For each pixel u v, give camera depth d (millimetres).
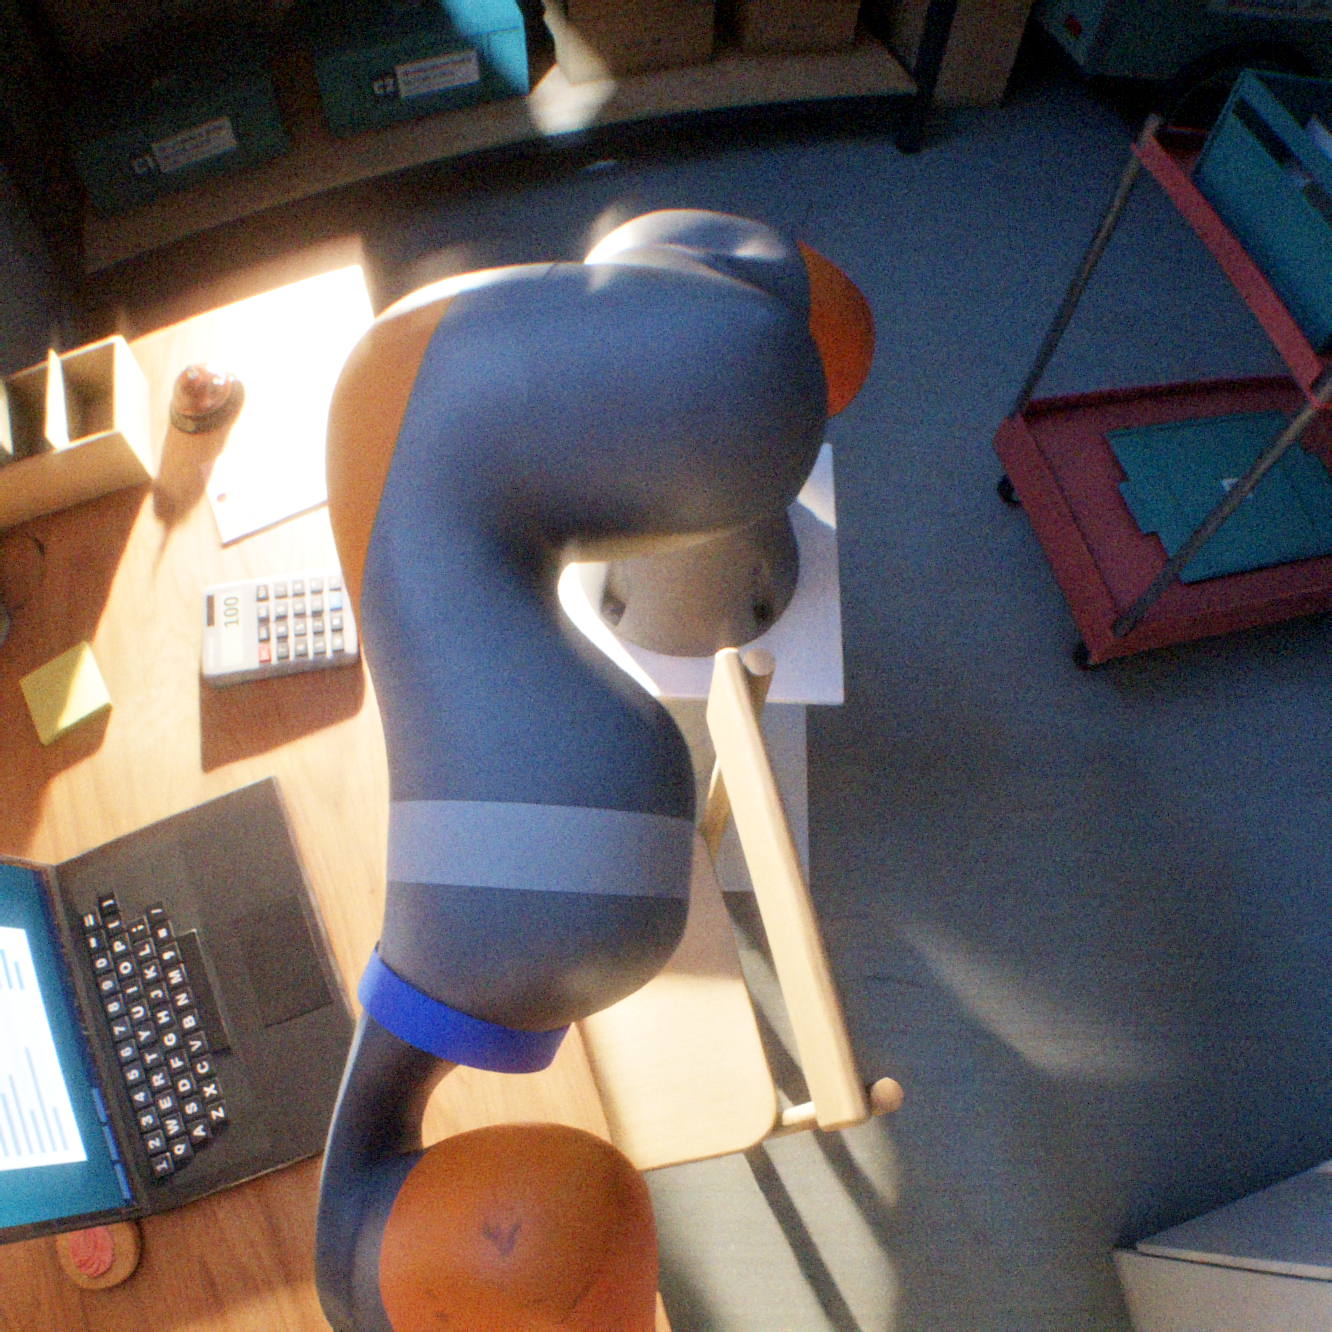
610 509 420
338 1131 473
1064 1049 1647
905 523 1780
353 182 1680
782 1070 1633
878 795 1702
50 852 904
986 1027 1650
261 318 996
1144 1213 1611
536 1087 883
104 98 1460
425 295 410
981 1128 1626
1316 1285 1051
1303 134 777
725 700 839
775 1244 1593
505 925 411
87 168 1496
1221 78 1644
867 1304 1582
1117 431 1583
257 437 972
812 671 1101
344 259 1855
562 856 409
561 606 462
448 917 416
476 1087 882
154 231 1642
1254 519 1571
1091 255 1208
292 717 927
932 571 1767
